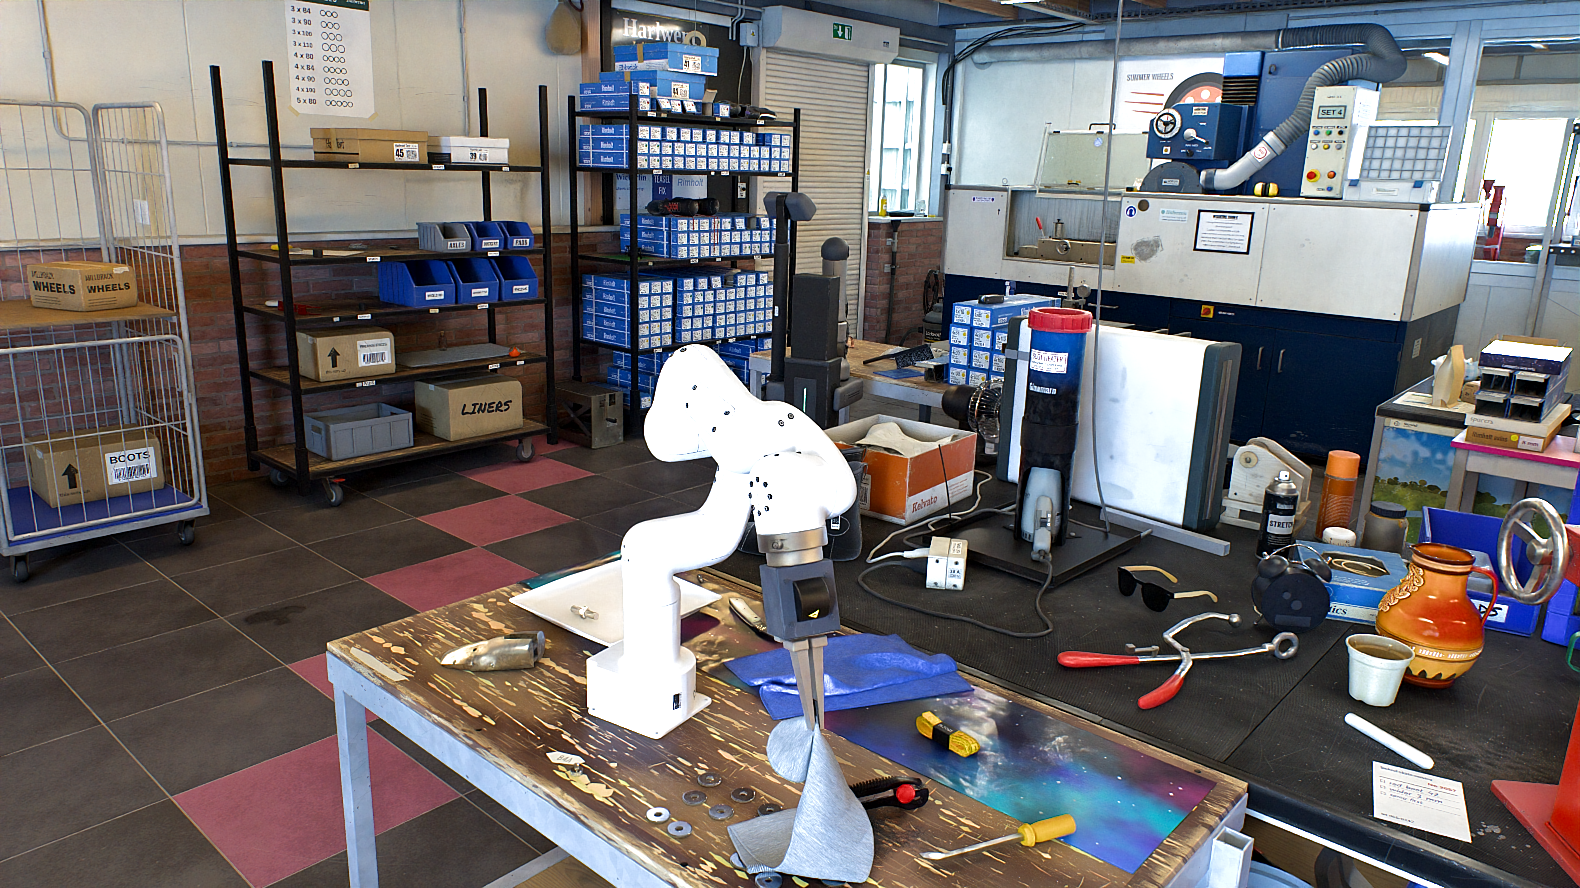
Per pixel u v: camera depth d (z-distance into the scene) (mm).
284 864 2375
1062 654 1716
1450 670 1647
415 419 5728
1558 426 3456
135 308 4066
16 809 2541
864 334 8771
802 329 3612
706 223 6140
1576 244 5975
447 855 2423
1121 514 2415
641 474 5406
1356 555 2064
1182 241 6203
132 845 2424
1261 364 6053
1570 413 3532
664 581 1443
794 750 1170
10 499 4179
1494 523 2115
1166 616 1925
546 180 5256
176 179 4780
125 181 4632
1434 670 1652
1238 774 1422
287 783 2679
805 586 1134
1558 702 1648
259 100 4979
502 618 1807
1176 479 2375
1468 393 3892
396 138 4674
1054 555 2169
